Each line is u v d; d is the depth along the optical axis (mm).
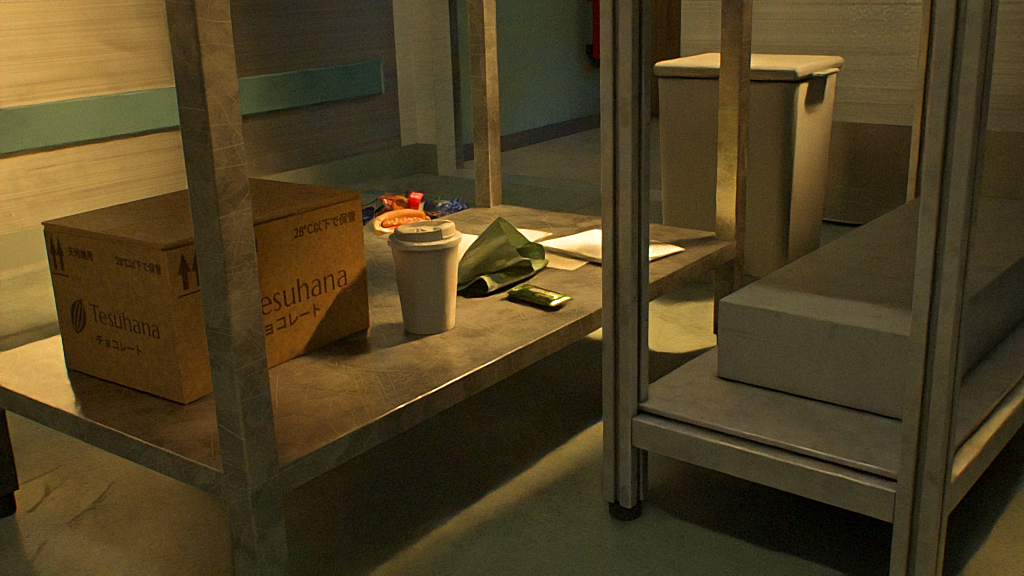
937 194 945
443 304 1340
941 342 976
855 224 2652
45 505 1364
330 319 1321
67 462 1483
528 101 3920
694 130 2120
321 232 1286
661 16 4540
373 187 3290
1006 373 1297
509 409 1613
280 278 1241
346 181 3230
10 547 1265
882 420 1177
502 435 1525
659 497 1334
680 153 2154
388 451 1486
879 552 1196
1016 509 1279
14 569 1218
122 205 1293
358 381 1202
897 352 1157
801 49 2579
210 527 1297
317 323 1303
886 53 2462
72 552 1250
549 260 1662
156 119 2642
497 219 1532
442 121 3424
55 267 1227
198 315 1149
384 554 1224
